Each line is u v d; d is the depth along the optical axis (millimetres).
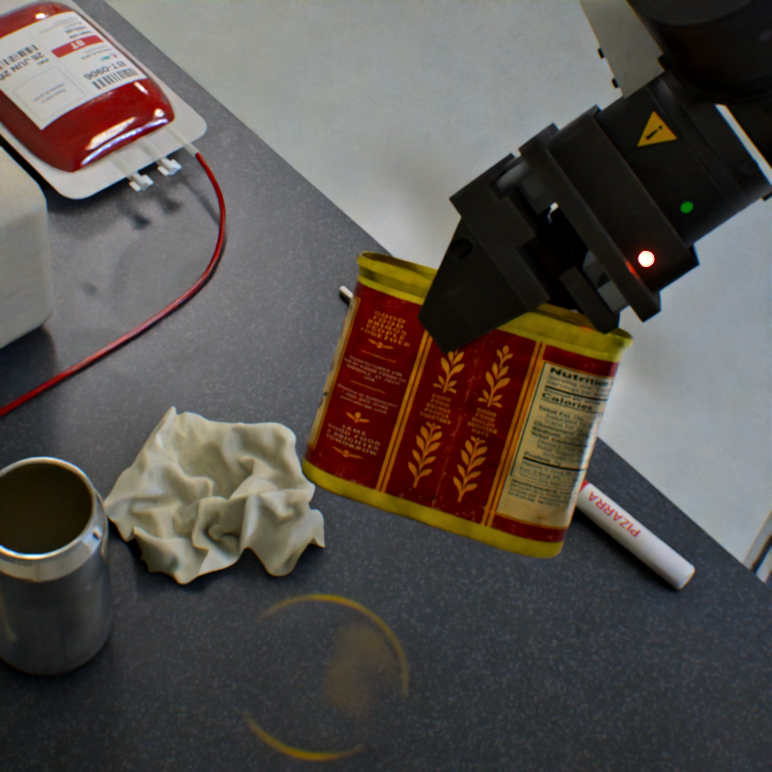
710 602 883
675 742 824
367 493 533
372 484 533
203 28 2537
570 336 522
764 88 480
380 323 531
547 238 535
